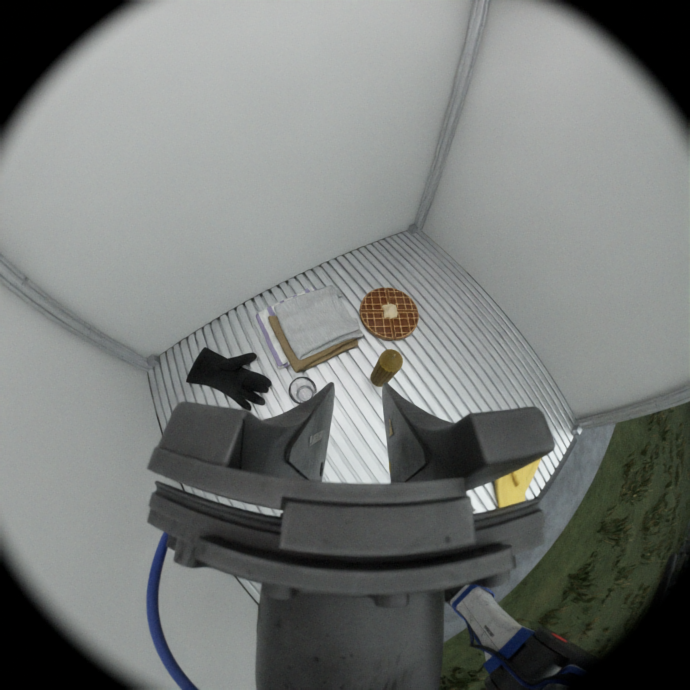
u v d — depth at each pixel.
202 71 0.122
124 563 0.127
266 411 0.513
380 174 0.507
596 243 0.283
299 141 0.329
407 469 0.076
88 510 0.134
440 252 0.765
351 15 0.105
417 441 0.065
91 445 0.216
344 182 0.479
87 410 0.243
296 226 0.524
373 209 0.618
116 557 0.122
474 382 0.561
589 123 0.128
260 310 0.628
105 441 0.257
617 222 0.208
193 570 0.243
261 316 0.599
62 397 0.188
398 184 0.571
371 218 0.649
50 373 0.172
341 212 0.565
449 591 0.228
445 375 0.568
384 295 0.651
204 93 0.157
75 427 0.195
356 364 0.583
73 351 0.251
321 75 0.215
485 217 0.540
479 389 0.553
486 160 0.416
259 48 0.128
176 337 0.556
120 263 0.288
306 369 0.562
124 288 0.332
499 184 0.433
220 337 0.588
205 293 0.514
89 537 0.103
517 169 0.360
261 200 0.405
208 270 0.466
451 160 0.506
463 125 0.389
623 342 0.296
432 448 0.054
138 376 0.476
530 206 0.395
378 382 0.516
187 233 0.356
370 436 0.500
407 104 0.330
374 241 0.762
